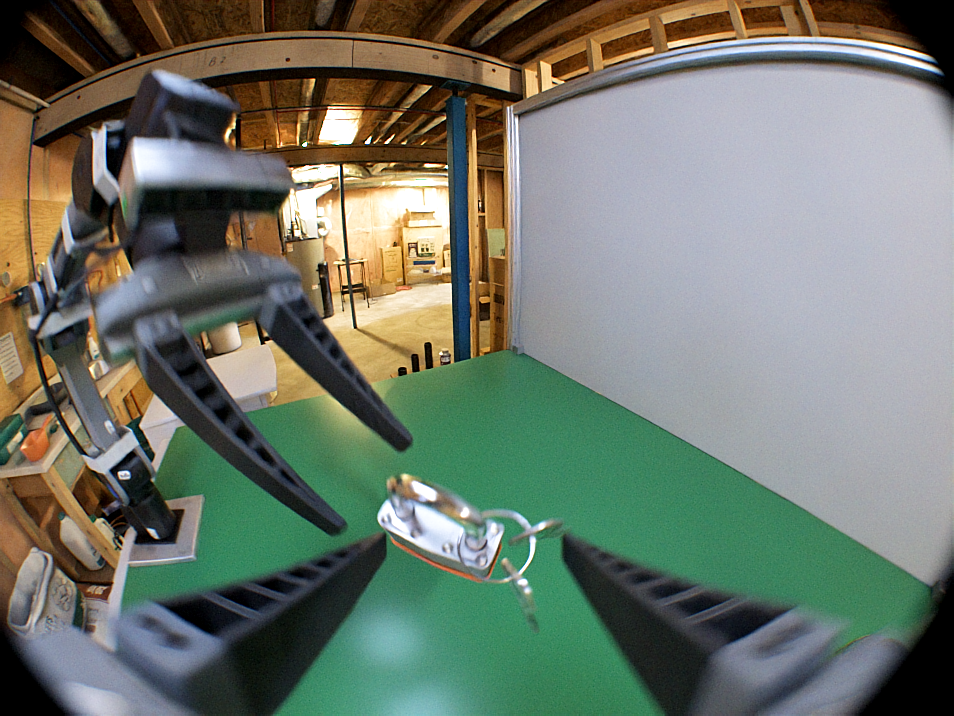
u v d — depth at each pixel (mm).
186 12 575
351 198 5973
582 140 639
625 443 583
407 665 227
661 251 548
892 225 137
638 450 558
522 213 903
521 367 942
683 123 416
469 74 1454
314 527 411
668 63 364
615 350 707
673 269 533
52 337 172
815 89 171
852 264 220
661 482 467
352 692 185
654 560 328
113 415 832
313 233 4801
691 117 397
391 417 150
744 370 429
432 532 110
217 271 125
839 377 261
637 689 165
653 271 575
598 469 524
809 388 314
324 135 3358
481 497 484
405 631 269
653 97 445
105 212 111
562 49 1259
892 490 135
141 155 65
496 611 296
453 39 1515
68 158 668
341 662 219
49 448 386
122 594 182
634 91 475
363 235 6376
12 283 391
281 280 165
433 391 822
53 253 127
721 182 395
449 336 3719
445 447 610
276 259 167
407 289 6329
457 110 1520
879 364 191
